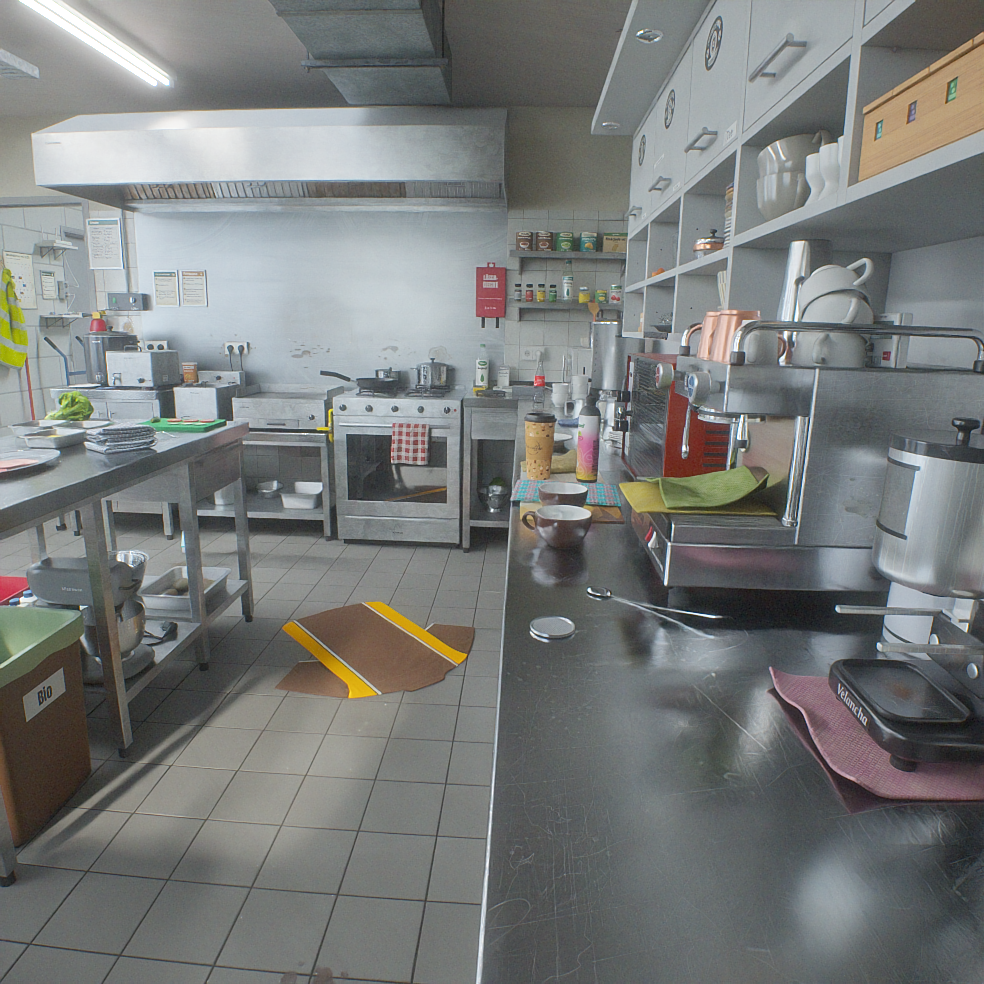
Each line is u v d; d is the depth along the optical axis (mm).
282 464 4444
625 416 1700
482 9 2658
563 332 4152
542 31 2852
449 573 3499
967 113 561
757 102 1082
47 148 3195
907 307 1143
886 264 1198
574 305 3879
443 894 1493
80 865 1526
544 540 1157
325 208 4045
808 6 876
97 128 3221
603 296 3916
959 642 597
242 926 1388
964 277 987
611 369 3204
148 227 4130
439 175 3139
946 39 699
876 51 733
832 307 854
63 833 1623
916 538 547
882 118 706
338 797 1804
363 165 3146
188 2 2590
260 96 3731
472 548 3903
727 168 1335
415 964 1318
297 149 3143
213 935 1363
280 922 1403
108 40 2775
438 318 4172
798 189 1028
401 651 2624
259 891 1482
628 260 2474
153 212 4104
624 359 3182
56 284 5358
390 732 2112
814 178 897
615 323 3146
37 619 1768
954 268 1011
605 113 2153
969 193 681
